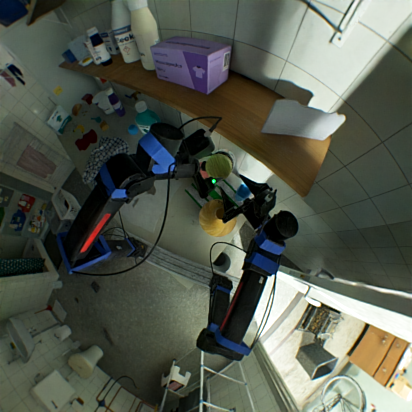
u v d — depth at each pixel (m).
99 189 0.222
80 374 0.744
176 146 0.240
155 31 0.213
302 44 0.151
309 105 0.272
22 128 0.708
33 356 0.545
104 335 1.306
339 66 0.137
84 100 0.900
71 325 1.292
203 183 0.334
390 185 0.207
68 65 0.447
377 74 0.090
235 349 0.217
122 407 0.724
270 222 0.313
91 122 0.906
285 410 0.343
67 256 0.231
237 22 0.178
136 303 1.438
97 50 0.282
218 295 0.444
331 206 0.482
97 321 1.352
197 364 1.251
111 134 0.865
